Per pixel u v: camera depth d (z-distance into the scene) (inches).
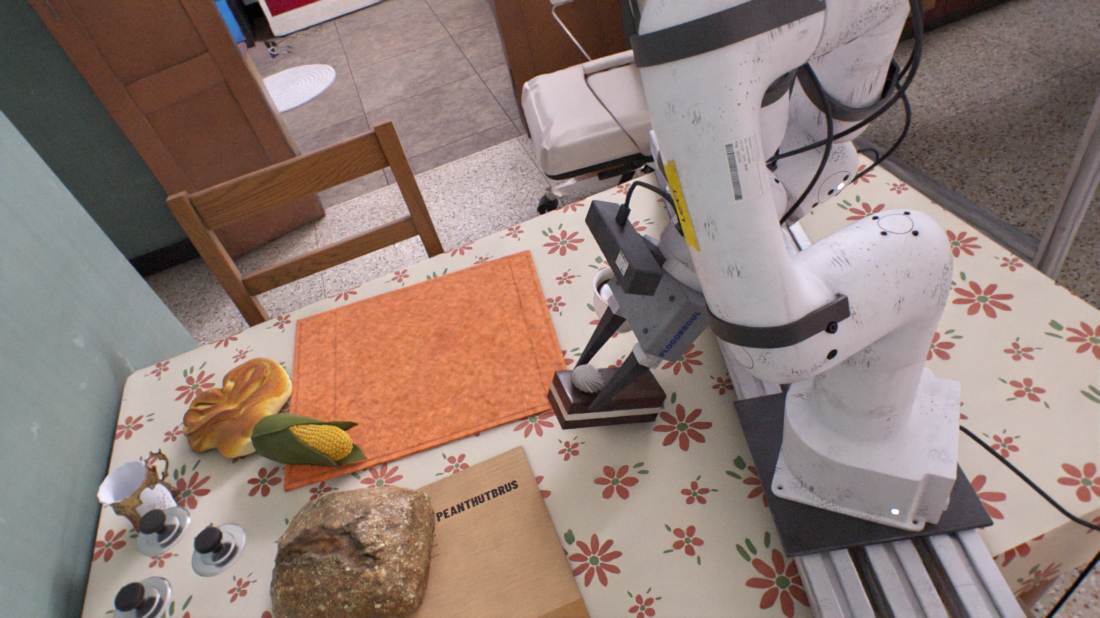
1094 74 91.32
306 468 33.01
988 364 29.13
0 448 30.17
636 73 79.62
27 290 36.46
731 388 31.13
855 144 77.37
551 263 40.32
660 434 30.20
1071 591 26.41
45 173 42.88
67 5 77.95
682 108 14.56
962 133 88.49
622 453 29.93
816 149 28.63
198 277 103.74
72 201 44.78
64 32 79.11
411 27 161.74
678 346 25.27
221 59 88.88
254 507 32.21
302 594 25.33
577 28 100.30
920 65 102.13
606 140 74.08
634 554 26.55
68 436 35.02
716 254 16.10
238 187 42.76
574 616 25.19
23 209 39.03
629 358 26.42
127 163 95.86
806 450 23.18
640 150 73.59
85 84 88.11
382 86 140.45
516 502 29.14
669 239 24.62
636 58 15.24
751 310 16.32
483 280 40.31
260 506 32.17
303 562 25.46
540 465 30.41
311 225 107.39
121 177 96.79
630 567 26.21
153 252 104.81
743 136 14.31
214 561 27.95
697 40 13.62
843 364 20.35
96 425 37.73
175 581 30.23
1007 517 24.51
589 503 28.54
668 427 30.37
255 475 33.61
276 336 41.05
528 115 83.04
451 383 34.94
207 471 34.48
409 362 36.71
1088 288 67.06
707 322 24.82
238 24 172.06
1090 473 24.98
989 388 28.31
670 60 14.14
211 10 85.38
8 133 40.58
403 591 25.40
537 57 102.57
